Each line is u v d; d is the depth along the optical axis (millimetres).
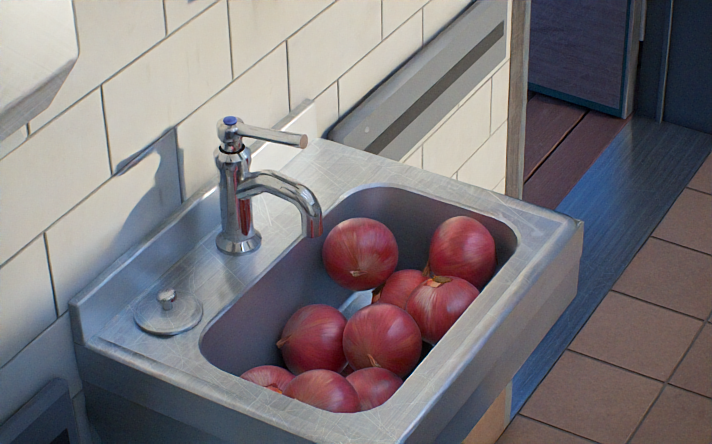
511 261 1592
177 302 1536
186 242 1608
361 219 1656
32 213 1390
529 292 1560
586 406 2759
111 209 1496
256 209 1675
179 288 1567
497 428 2675
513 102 2304
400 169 1729
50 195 1406
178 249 1598
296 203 1538
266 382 1525
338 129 1823
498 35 2127
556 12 3465
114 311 1528
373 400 1510
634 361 2854
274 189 1544
